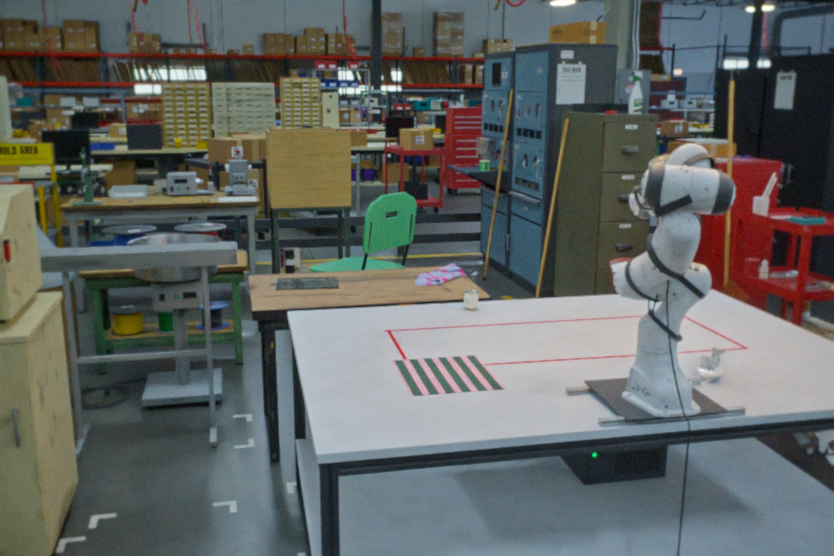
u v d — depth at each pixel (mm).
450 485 2896
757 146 6807
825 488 2884
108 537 2977
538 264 6233
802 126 6278
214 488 3345
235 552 2886
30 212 2905
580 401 2297
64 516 2985
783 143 6502
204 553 2879
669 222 1951
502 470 3011
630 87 7437
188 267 4008
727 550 2495
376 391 2366
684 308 2165
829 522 2657
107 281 4534
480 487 2883
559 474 2982
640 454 2919
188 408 4173
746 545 2522
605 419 2123
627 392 2269
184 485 3369
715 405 2204
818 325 4506
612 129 5074
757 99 6775
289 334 5426
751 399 2317
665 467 2955
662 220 1974
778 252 6626
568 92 5895
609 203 5183
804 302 4682
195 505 3208
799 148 6323
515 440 2065
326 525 2020
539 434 2078
